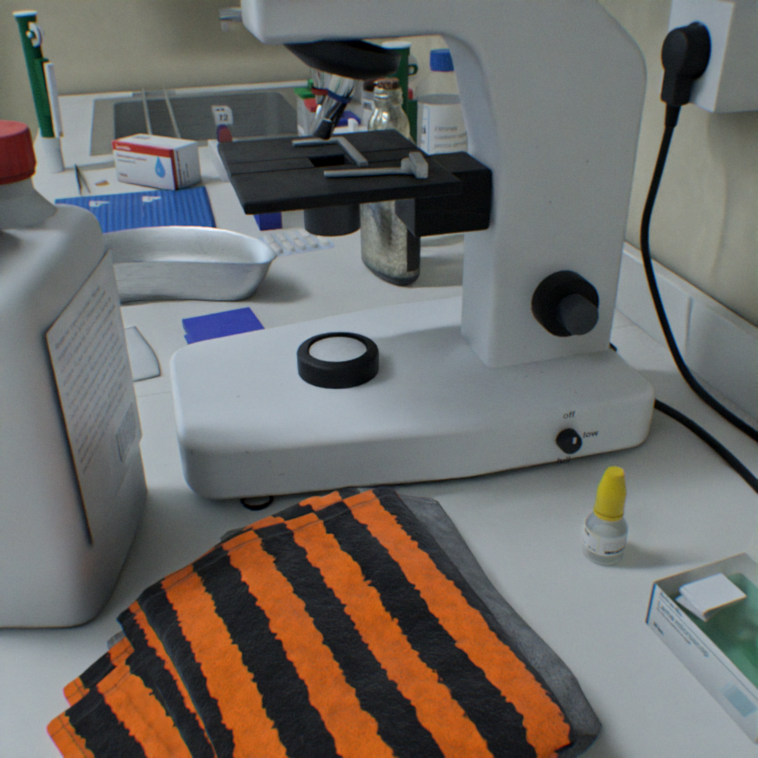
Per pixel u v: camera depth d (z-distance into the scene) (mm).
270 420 554
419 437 544
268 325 791
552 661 397
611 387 585
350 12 467
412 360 623
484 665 369
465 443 551
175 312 819
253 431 543
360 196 481
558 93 523
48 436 402
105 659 433
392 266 853
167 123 1723
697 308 686
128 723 398
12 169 419
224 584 419
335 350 605
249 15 476
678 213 722
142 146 1147
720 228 671
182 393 586
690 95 611
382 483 559
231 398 579
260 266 813
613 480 477
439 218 550
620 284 797
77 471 422
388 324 676
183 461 549
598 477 578
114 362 483
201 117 1735
